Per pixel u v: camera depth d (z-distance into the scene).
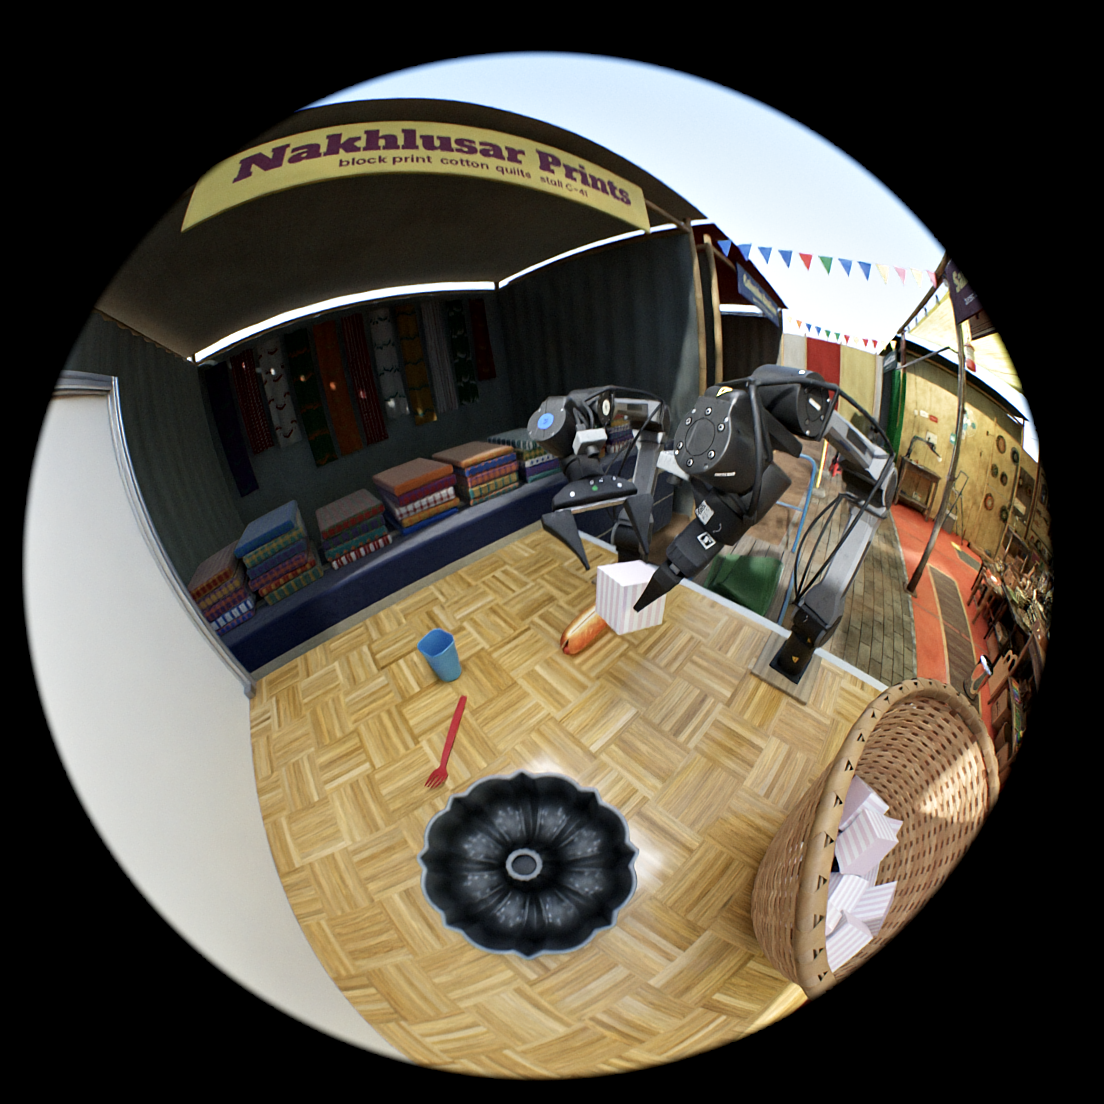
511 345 3.365
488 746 0.484
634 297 1.956
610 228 1.589
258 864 0.200
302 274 1.151
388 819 0.366
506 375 3.692
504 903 0.253
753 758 0.380
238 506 2.247
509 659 0.644
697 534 0.250
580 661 0.619
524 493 1.600
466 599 0.823
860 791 0.175
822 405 0.165
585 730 0.492
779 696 0.458
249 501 2.312
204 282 0.502
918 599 1.329
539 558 0.944
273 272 0.916
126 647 0.173
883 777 0.175
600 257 1.910
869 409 5.223
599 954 0.176
